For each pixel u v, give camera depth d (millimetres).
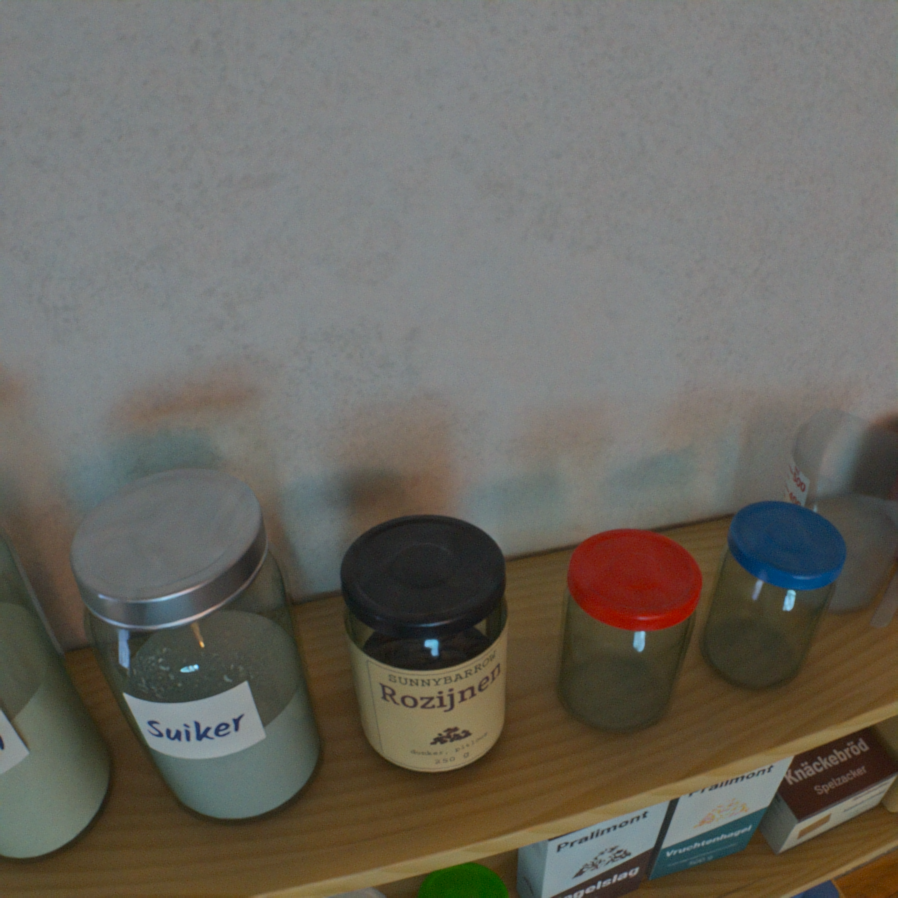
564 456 509
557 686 462
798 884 686
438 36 306
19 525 373
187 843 353
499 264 403
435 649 402
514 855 690
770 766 604
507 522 527
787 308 498
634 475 545
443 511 499
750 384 530
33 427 344
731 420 546
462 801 397
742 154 409
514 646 483
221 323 360
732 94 380
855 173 443
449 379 439
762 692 472
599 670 475
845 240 477
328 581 498
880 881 1999
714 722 452
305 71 294
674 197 414
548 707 450
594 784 413
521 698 453
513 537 538
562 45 331
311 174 330
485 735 398
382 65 306
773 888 682
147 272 324
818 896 992
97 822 350
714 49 357
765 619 521
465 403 454
